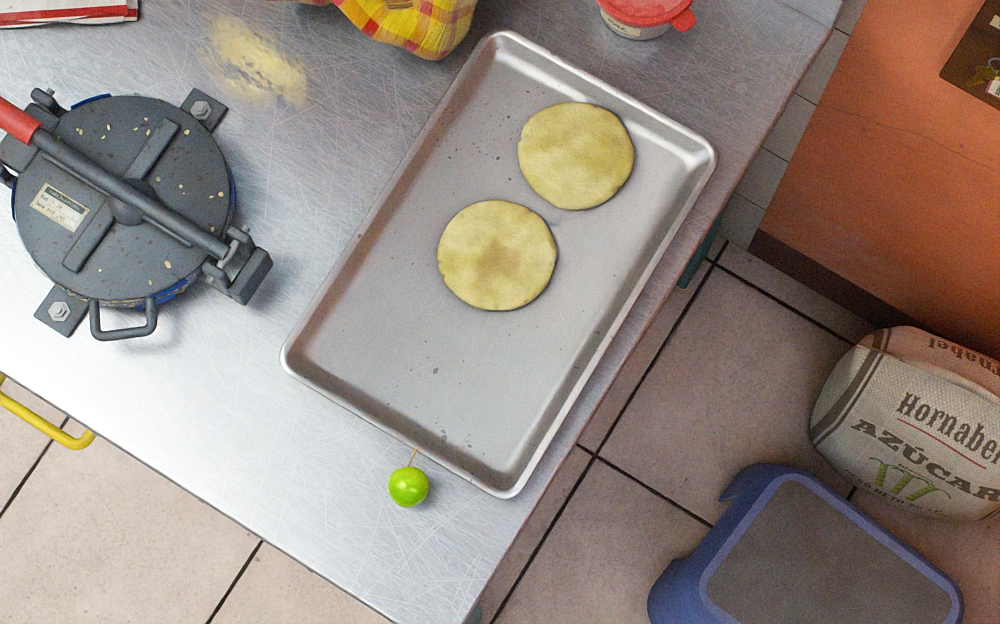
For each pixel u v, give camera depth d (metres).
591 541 2.499
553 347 1.684
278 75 1.754
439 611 1.627
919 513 2.458
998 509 2.320
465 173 1.727
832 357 2.559
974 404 2.173
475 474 1.640
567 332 1.688
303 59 1.759
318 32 1.765
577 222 1.714
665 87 1.747
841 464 2.408
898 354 2.168
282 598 2.484
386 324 1.692
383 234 1.711
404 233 1.713
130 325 1.695
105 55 1.762
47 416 2.550
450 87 1.729
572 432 1.666
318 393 1.677
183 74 1.756
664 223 1.707
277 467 1.661
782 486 2.293
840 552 2.272
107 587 2.490
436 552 1.640
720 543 2.281
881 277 2.380
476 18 1.767
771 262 2.579
